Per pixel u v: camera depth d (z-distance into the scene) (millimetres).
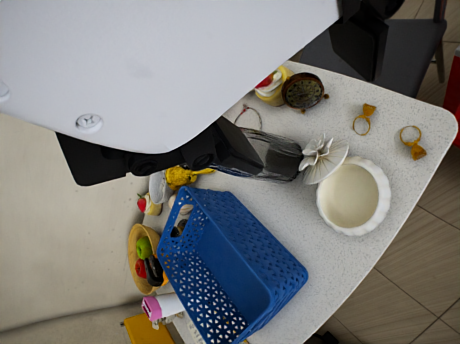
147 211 705
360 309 864
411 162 252
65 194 622
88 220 712
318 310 324
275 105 419
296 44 50
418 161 246
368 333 817
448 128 221
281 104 414
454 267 642
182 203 464
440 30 404
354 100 319
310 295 340
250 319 417
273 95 391
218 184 534
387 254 824
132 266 740
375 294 830
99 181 80
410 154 254
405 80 456
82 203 672
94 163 71
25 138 483
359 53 89
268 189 429
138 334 779
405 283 749
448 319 634
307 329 331
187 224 503
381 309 798
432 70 735
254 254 331
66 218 656
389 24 480
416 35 435
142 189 793
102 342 806
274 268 319
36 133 496
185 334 587
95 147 66
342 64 585
